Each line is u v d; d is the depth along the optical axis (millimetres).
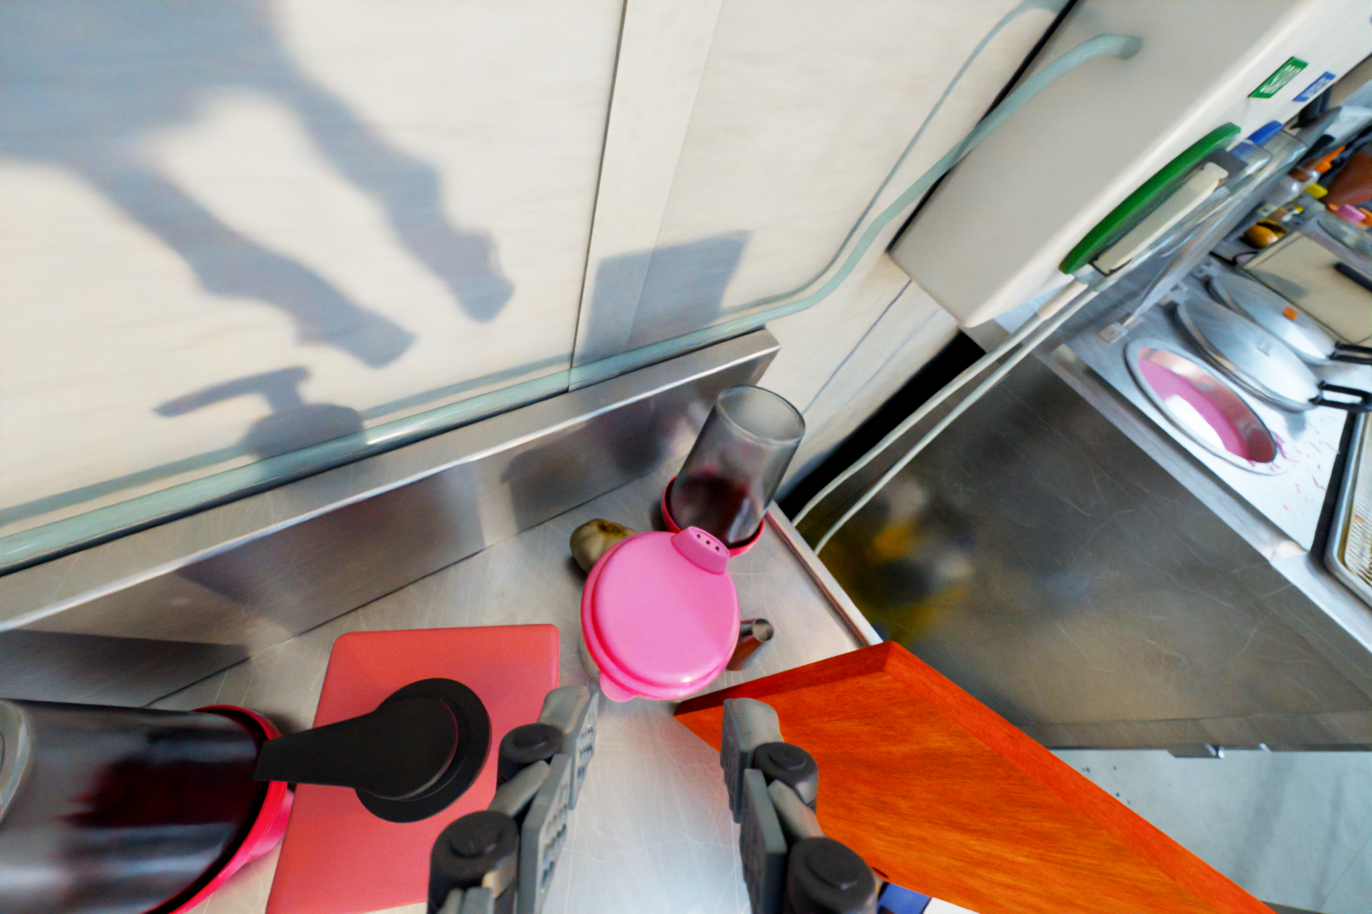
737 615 217
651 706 290
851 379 610
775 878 75
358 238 133
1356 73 857
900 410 1176
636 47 132
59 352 115
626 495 364
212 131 100
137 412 137
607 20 124
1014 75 253
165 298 119
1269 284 1022
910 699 126
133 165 97
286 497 187
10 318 105
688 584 218
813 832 82
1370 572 566
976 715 125
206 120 98
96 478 147
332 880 130
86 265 105
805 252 280
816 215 255
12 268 99
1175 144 221
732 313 290
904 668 127
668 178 175
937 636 980
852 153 229
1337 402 707
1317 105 489
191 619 195
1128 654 708
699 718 258
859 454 1505
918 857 211
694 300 255
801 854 73
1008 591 822
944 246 306
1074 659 774
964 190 287
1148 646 684
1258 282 1033
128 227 104
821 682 150
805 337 394
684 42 138
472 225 149
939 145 268
